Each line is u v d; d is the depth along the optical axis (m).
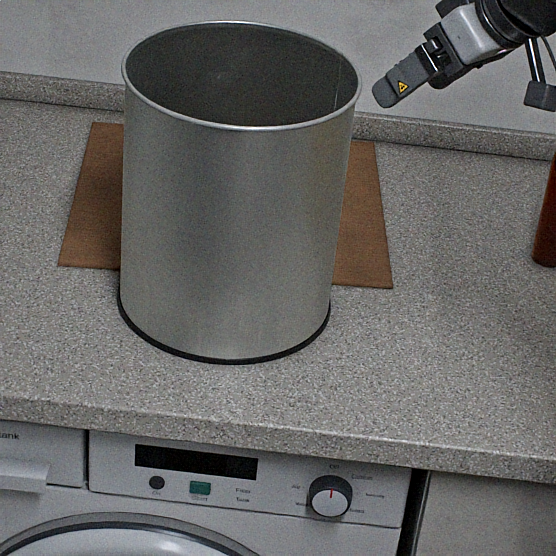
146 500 1.574
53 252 1.678
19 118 1.967
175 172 1.394
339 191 1.479
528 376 1.548
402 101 1.984
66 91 1.998
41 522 1.606
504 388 1.525
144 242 1.474
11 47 1.985
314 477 1.527
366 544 1.584
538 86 1.217
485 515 1.517
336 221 1.506
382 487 1.527
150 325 1.527
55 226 1.729
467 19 1.221
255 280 1.458
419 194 1.881
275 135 1.357
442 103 1.980
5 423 1.521
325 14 1.918
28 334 1.532
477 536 1.536
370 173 1.911
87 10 1.944
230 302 1.470
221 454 1.518
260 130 1.344
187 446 1.517
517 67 1.939
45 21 1.958
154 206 1.436
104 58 1.983
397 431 1.445
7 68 2.005
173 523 1.598
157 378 1.485
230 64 1.579
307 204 1.430
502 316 1.646
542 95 1.214
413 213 1.836
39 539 1.595
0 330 1.534
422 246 1.766
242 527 1.584
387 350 1.566
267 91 1.595
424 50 1.248
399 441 1.434
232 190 1.388
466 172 1.947
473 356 1.571
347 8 1.910
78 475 1.556
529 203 1.887
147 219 1.454
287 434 1.439
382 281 1.680
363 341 1.577
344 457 1.451
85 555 1.571
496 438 1.449
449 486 1.497
